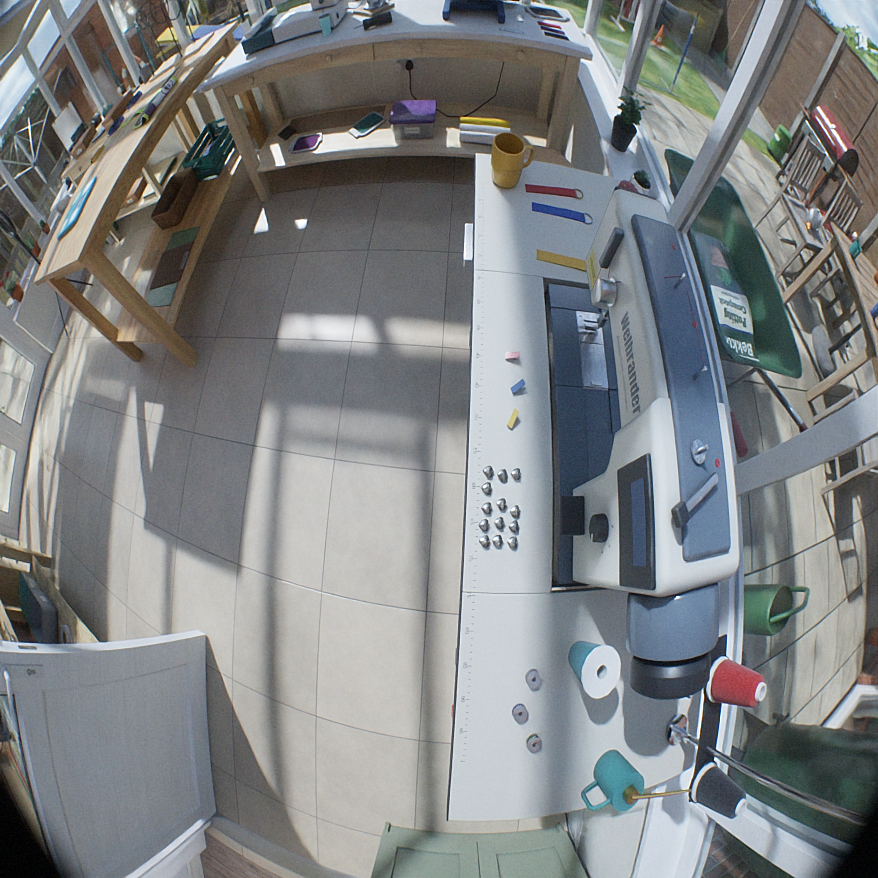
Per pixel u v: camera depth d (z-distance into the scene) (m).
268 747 0.912
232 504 1.250
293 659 1.057
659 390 0.311
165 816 0.454
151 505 1.221
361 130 1.681
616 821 0.551
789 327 0.840
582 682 0.350
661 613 0.256
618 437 0.373
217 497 1.256
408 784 0.901
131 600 1.045
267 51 1.108
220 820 0.718
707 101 2.574
